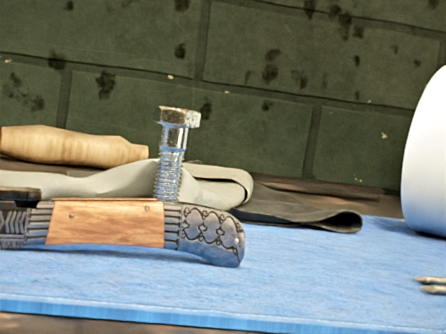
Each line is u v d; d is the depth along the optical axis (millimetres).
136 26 861
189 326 315
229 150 893
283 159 905
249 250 456
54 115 854
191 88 878
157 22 865
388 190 932
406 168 570
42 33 844
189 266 395
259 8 884
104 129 865
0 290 309
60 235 377
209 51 878
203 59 878
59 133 752
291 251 470
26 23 840
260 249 463
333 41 903
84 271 356
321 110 908
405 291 406
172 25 868
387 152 927
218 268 399
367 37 910
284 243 493
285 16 891
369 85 916
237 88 888
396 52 918
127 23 859
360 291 392
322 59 903
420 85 927
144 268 378
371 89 917
